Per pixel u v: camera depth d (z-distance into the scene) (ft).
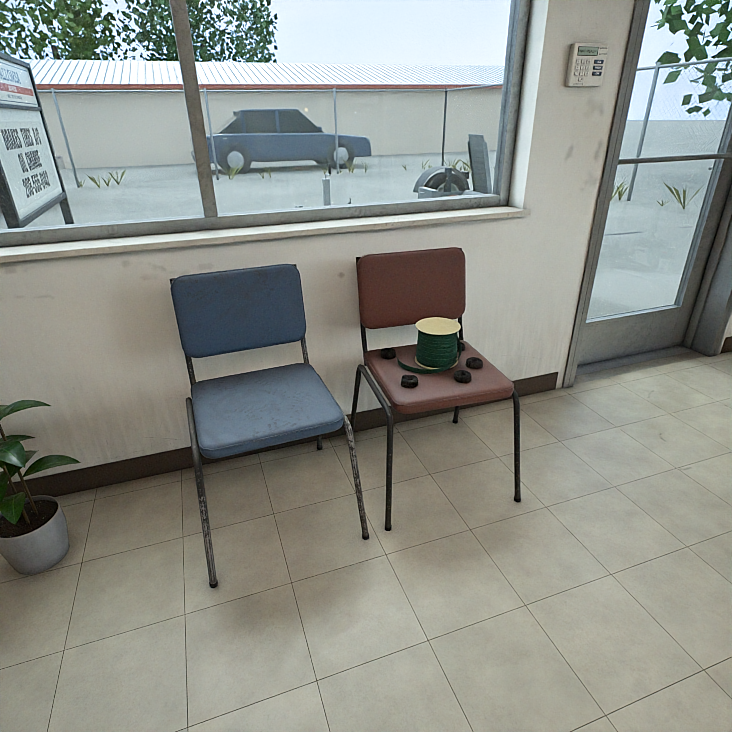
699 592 4.644
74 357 5.379
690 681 3.921
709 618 4.405
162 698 3.874
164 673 4.049
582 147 6.373
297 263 5.765
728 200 8.240
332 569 4.953
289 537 5.341
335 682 3.961
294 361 6.299
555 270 7.079
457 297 6.061
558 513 5.592
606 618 4.422
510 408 7.605
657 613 4.457
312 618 4.472
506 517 5.551
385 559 5.053
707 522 5.431
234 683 3.968
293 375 5.430
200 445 4.350
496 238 6.523
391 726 3.669
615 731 3.614
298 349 6.245
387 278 5.757
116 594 4.734
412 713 3.746
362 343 5.990
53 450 5.742
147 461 6.192
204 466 6.461
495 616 4.458
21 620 4.504
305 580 4.840
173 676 4.026
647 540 5.218
